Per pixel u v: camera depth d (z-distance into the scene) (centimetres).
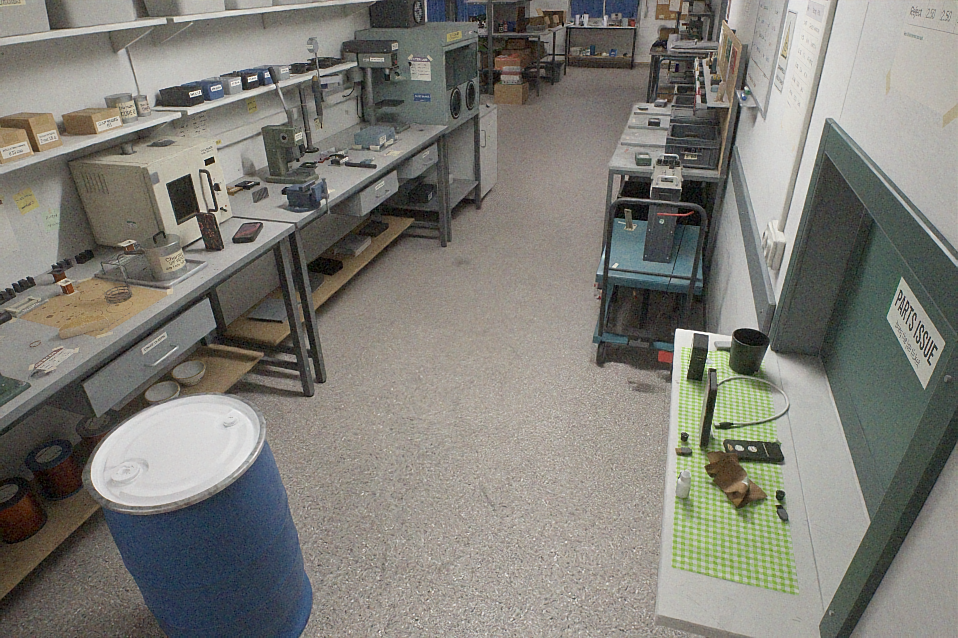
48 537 194.6
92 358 165.2
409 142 369.1
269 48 319.6
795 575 95.1
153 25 219.5
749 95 263.8
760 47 254.9
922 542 64.1
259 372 312.1
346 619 189.8
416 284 396.7
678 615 90.0
